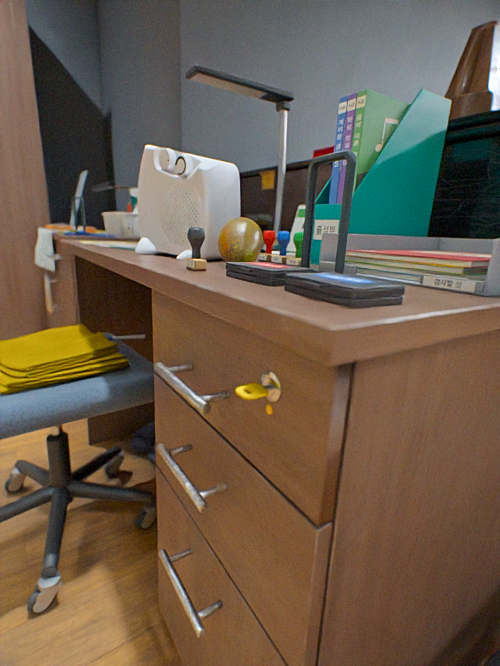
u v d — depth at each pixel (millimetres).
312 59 1868
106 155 2610
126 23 1993
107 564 911
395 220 717
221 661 516
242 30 1644
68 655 723
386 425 324
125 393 796
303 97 1894
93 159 2573
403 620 454
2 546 951
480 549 547
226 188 657
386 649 446
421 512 407
